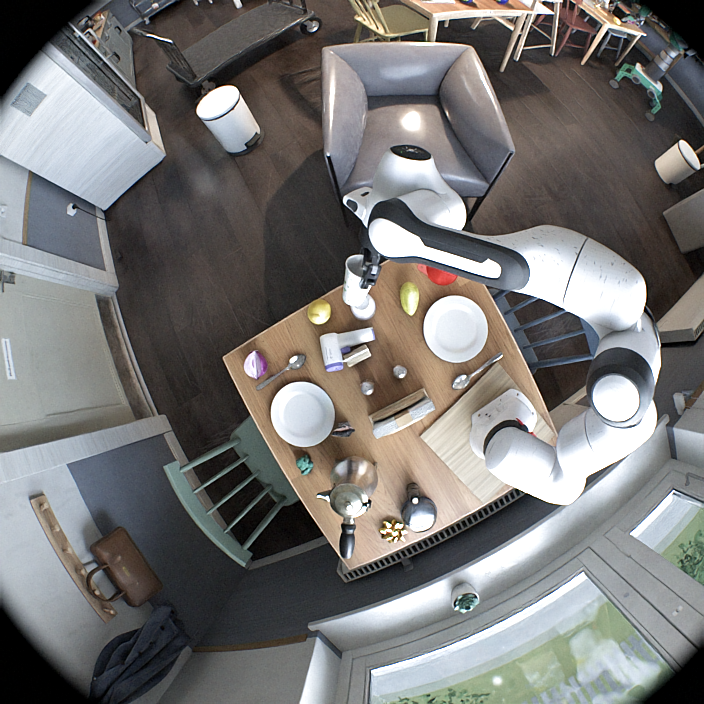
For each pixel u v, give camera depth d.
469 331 0.973
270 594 1.265
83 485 0.932
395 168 0.499
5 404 0.703
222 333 1.768
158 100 1.849
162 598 0.953
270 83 1.798
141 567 0.871
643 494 0.811
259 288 1.763
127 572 0.793
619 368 0.326
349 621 0.877
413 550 1.096
